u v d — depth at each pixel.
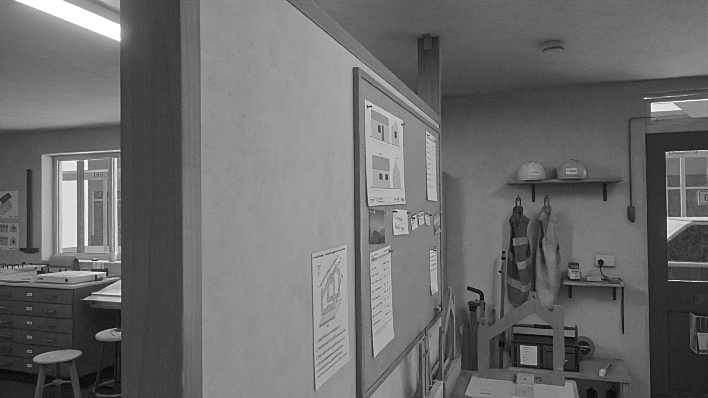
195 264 0.719
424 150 2.152
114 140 5.114
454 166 3.973
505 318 2.228
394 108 1.708
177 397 0.692
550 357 3.333
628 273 3.559
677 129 3.514
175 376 0.693
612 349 3.587
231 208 0.812
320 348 1.128
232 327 0.810
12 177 5.589
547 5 2.174
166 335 0.699
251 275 0.866
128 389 0.720
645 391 3.516
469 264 3.926
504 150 3.848
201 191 0.741
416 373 2.001
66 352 3.911
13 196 5.577
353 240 1.345
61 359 3.728
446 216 3.989
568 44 2.705
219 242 0.780
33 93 3.693
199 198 0.730
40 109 4.277
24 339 4.501
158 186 0.707
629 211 3.534
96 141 5.193
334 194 1.224
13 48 2.668
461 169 3.954
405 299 1.807
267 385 0.910
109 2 2.091
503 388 2.129
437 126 2.507
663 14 2.292
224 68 0.800
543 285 3.645
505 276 3.835
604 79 3.469
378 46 2.703
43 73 3.159
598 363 3.469
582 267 3.658
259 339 0.887
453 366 2.225
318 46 1.148
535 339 3.586
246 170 0.856
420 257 2.047
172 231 0.698
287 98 1.001
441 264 2.456
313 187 1.110
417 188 2.016
